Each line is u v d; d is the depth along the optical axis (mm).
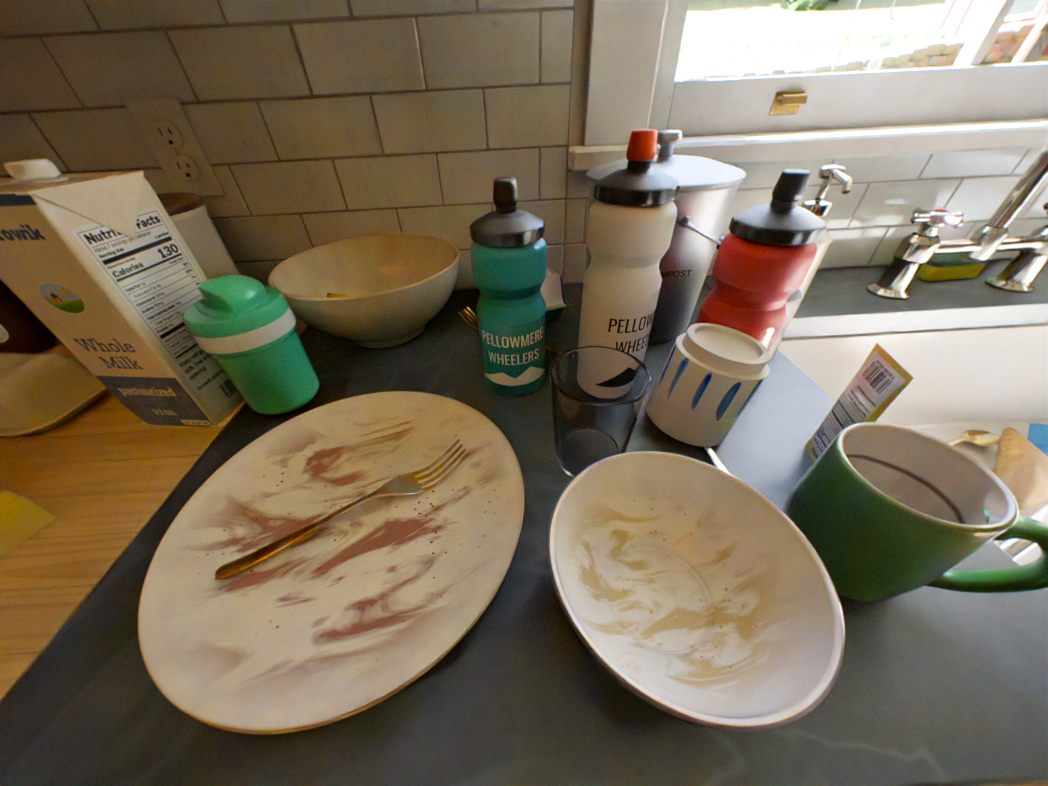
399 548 270
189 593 240
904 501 248
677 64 517
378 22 438
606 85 477
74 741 202
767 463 331
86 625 248
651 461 260
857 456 253
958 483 217
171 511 317
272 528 287
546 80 479
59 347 555
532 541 282
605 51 456
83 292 299
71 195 273
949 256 609
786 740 191
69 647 238
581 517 253
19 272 292
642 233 292
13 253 281
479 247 326
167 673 200
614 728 197
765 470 325
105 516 316
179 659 207
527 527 292
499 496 288
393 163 531
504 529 261
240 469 316
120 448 380
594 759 188
